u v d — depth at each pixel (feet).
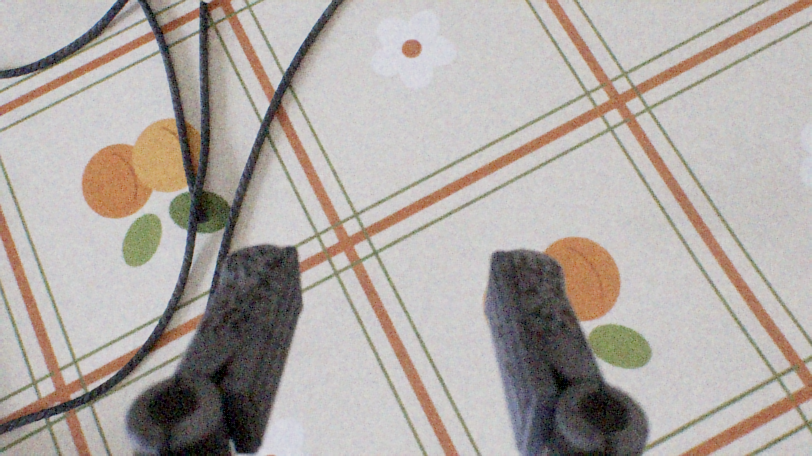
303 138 0.983
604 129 0.950
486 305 0.364
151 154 0.995
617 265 0.903
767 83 0.948
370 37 1.013
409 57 1.000
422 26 1.011
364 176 0.961
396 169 0.960
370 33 1.015
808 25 0.964
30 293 0.958
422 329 0.903
